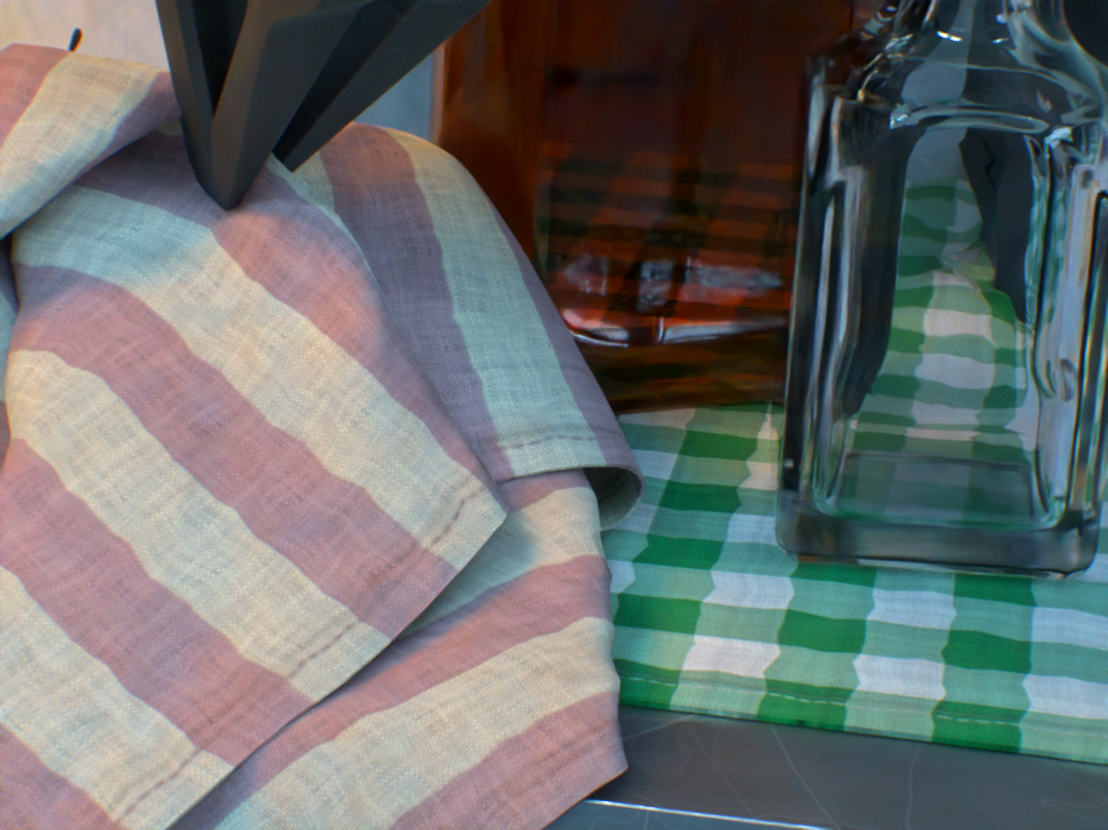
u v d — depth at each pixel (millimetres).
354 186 566
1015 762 493
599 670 493
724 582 553
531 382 559
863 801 478
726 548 567
